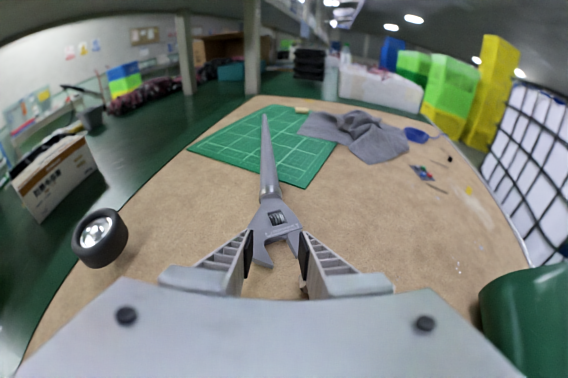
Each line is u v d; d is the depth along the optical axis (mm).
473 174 304
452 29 4231
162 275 60
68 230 178
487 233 187
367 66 14202
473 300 126
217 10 585
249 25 469
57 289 118
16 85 1066
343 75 576
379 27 9275
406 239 191
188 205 226
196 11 543
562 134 278
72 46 1887
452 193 253
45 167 180
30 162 300
